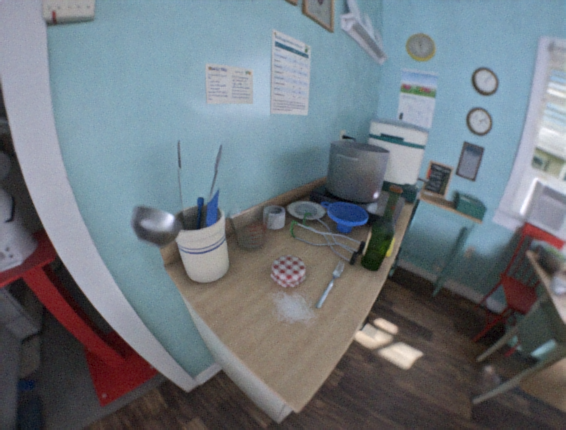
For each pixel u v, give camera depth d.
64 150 0.232
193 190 0.488
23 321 0.636
